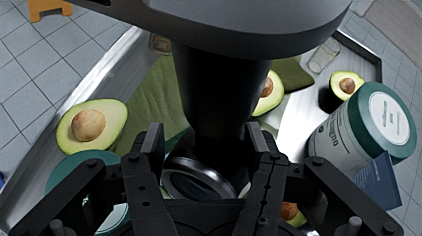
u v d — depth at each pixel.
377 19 2.477
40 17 1.473
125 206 0.239
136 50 0.437
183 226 0.092
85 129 0.303
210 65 0.063
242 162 0.167
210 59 0.061
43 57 1.352
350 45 0.587
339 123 0.355
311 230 0.365
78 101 0.372
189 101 0.086
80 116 0.306
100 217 0.120
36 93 1.249
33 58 1.333
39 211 0.091
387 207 0.251
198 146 0.149
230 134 0.118
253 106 0.098
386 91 0.354
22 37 1.376
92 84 0.390
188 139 0.168
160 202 0.094
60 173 0.237
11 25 1.394
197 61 0.063
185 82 0.076
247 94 0.081
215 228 0.091
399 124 0.330
